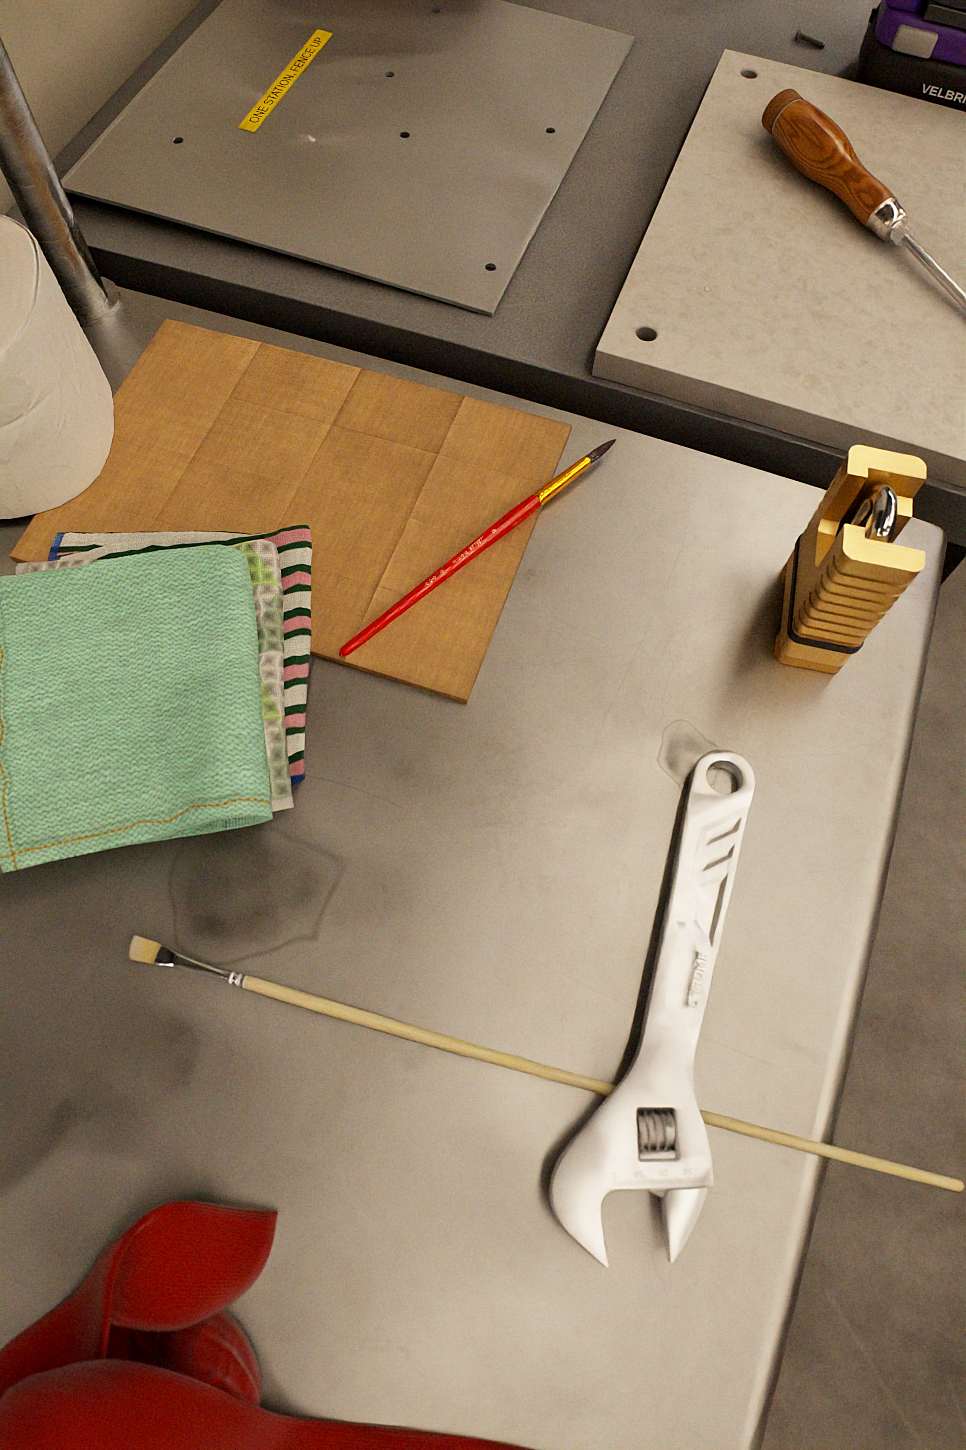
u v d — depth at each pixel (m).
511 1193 0.334
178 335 0.496
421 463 0.463
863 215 0.509
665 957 0.358
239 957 0.367
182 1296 0.298
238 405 0.476
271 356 0.491
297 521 0.447
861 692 0.420
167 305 0.511
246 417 0.473
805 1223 0.333
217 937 0.370
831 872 0.385
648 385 0.486
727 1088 0.350
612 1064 0.353
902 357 0.479
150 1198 0.331
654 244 0.510
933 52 0.553
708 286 0.497
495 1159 0.339
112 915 0.373
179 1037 0.354
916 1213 1.127
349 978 0.365
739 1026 0.360
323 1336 0.314
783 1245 0.328
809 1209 0.335
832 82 0.579
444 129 0.568
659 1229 0.330
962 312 0.495
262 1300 0.318
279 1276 0.322
